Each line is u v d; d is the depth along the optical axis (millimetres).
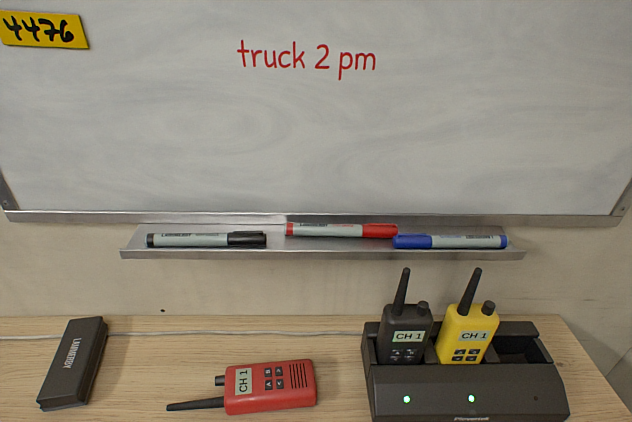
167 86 395
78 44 366
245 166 452
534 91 410
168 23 361
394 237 463
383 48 380
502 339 536
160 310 612
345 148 442
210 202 480
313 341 586
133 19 358
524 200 493
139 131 422
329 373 543
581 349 590
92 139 426
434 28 370
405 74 395
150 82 392
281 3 354
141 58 378
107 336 581
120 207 480
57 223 506
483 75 398
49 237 519
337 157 449
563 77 402
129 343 572
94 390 512
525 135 440
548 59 391
